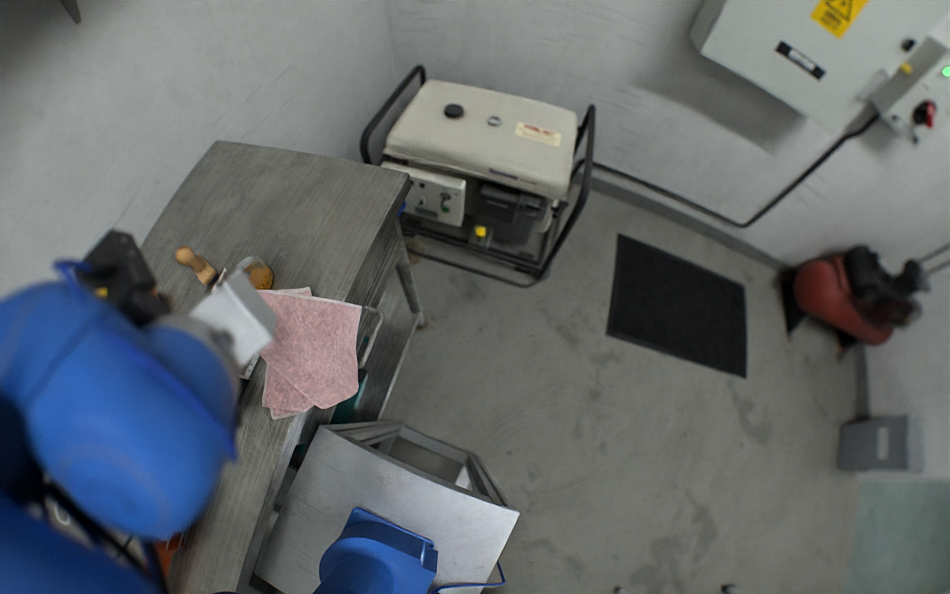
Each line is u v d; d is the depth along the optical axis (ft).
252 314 0.597
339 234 1.591
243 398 1.255
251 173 1.798
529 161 2.964
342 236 1.586
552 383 3.936
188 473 0.259
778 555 2.445
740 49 1.794
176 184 1.780
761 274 4.527
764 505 2.884
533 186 3.042
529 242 4.762
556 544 3.075
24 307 0.172
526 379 3.967
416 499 1.306
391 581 0.911
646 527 3.053
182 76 1.462
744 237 4.369
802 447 3.153
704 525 2.937
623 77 3.183
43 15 0.480
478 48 3.577
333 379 1.296
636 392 3.832
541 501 3.327
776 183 3.183
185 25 1.279
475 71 3.930
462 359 4.085
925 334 1.985
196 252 1.570
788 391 3.598
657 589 2.625
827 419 3.262
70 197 1.023
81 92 0.869
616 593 2.686
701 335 4.098
